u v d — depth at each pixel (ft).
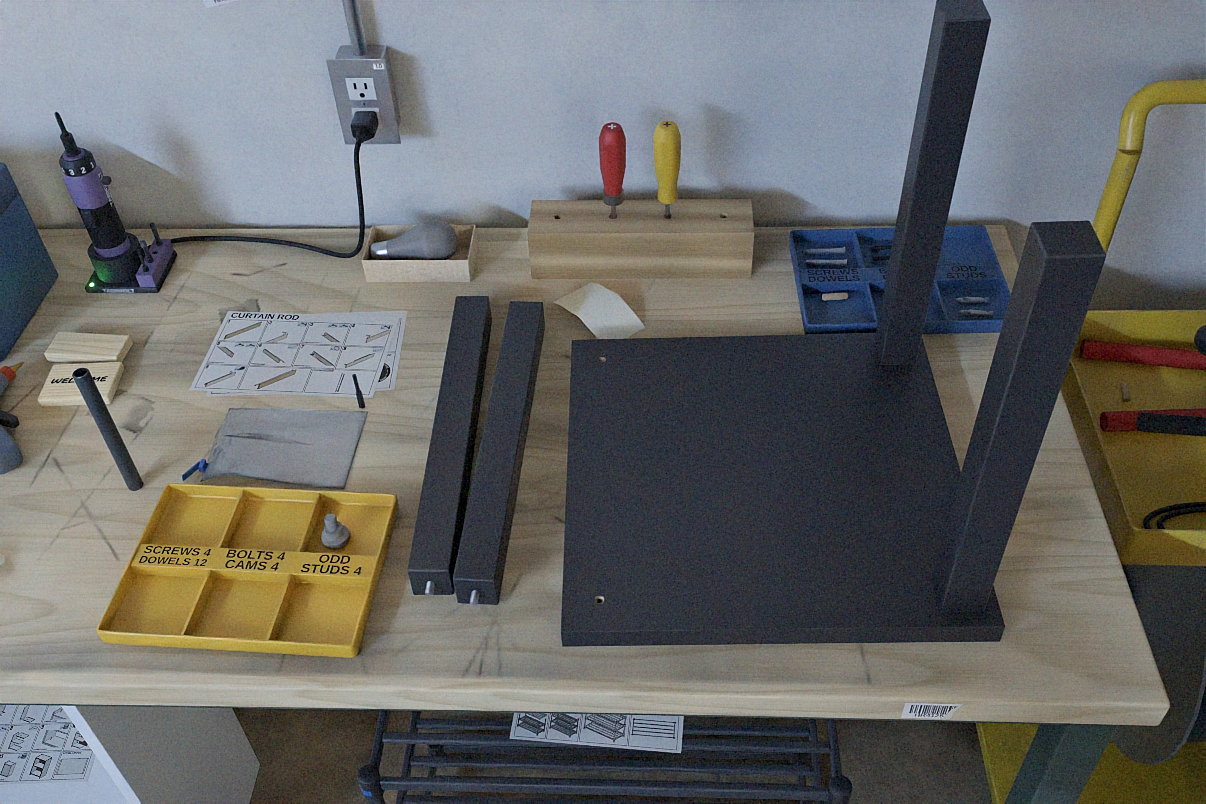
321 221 5.137
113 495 4.008
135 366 4.477
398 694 3.438
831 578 3.549
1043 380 2.764
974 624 3.414
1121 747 5.221
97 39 4.560
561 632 3.450
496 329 4.552
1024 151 4.732
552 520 3.854
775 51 4.466
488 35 4.471
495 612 3.602
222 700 3.505
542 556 3.749
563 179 4.923
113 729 4.510
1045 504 3.825
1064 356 2.708
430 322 4.597
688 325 4.526
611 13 4.385
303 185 5.004
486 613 3.600
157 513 3.881
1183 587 4.603
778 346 4.304
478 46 4.505
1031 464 2.975
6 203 4.507
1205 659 4.426
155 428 4.233
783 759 5.918
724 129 4.717
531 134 4.773
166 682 3.470
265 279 4.831
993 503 3.086
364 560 3.691
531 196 4.992
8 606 3.692
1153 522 4.152
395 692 3.431
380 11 4.421
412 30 4.470
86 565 3.796
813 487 3.811
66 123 4.839
